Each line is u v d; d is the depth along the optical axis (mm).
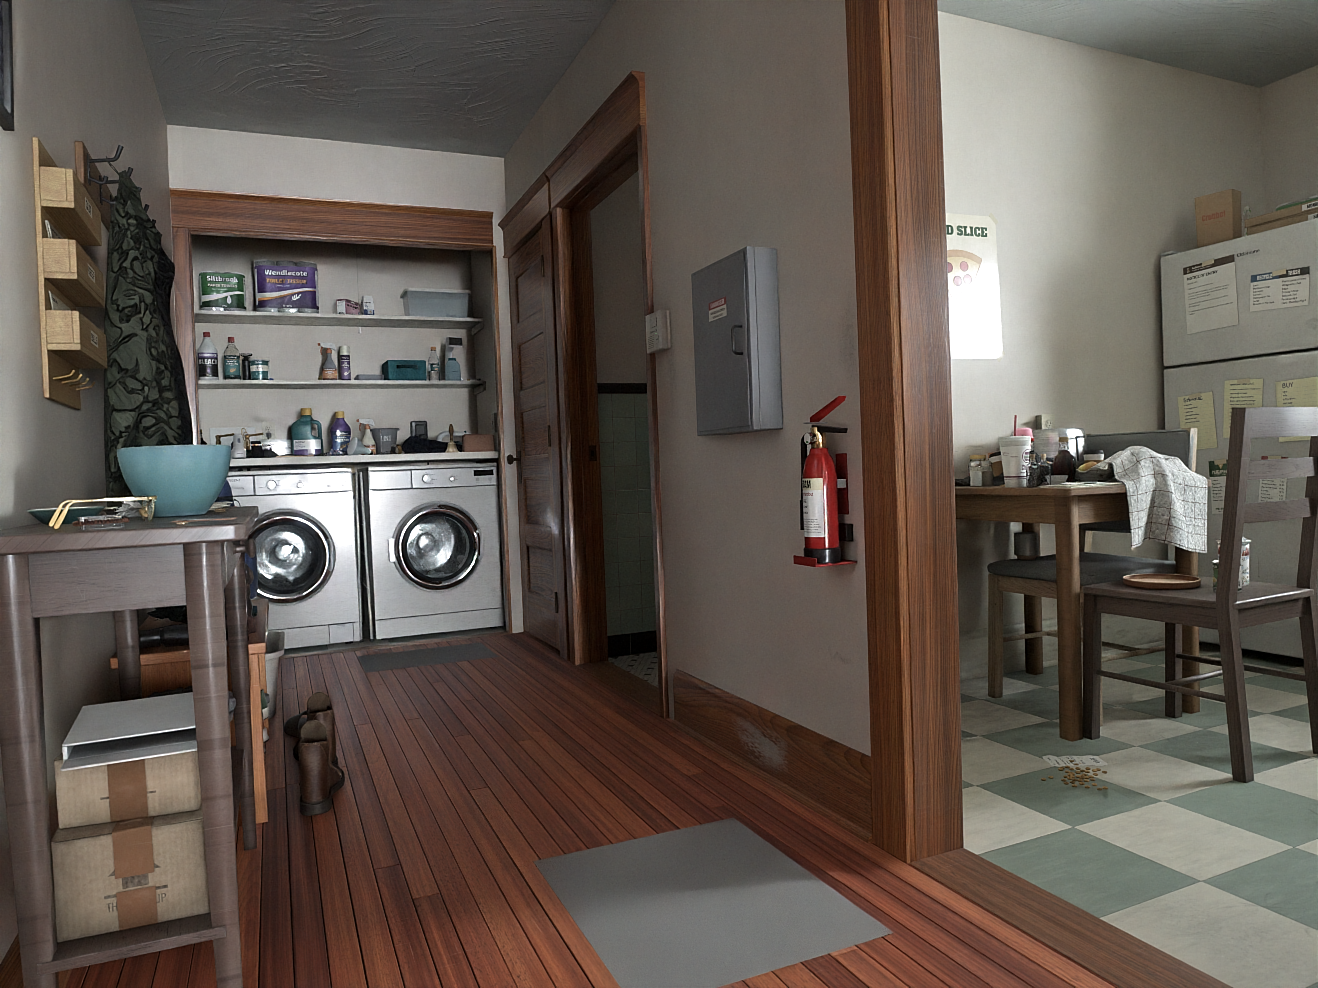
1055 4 3236
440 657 4118
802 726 2205
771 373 2214
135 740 1265
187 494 1492
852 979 1422
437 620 4695
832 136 1981
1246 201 3999
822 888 1734
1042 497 2624
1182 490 2680
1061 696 2583
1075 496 2549
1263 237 3301
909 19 1802
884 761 1883
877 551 1874
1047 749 2498
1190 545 2664
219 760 1191
